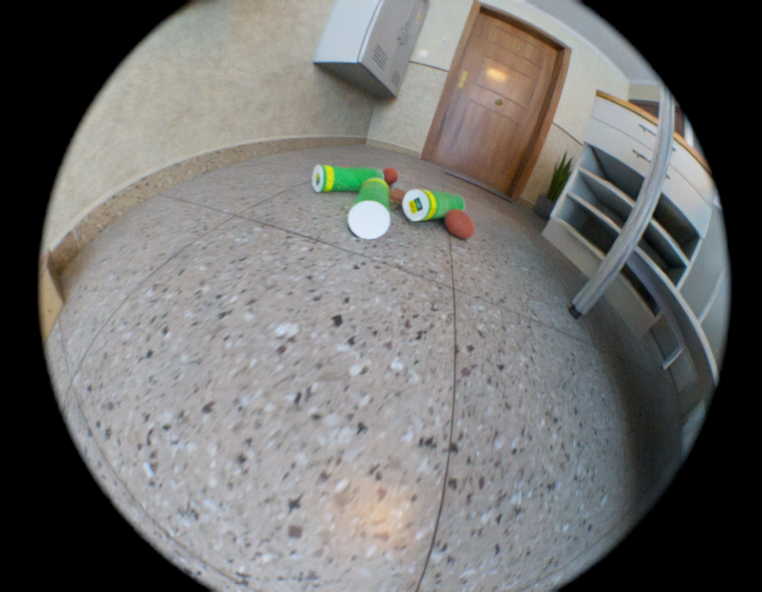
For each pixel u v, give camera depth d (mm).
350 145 1472
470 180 1612
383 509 94
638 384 241
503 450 140
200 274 199
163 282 169
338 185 462
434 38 973
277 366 158
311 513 81
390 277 288
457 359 212
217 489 67
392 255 331
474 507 98
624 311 515
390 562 58
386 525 84
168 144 273
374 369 182
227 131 462
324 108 925
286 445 114
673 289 108
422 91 1393
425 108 1500
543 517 76
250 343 164
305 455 113
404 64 1019
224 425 106
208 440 92
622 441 128
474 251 435
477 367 210
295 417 132
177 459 66
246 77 370
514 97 1256
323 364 173
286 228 316
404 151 1813
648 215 166
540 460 130
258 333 174
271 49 353
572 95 881
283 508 78
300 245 291
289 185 470
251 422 117
